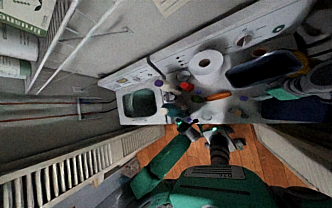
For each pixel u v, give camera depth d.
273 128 0.697
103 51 0.630
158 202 0.392
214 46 0.477
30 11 0.214
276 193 0.309
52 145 0.686
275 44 0.435
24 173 0.503
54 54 0.606
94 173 0.773
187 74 0.627
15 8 0.204
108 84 0.922
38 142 0.637
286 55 0.333
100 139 0.914
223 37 0.430
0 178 0.449
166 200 0.431
